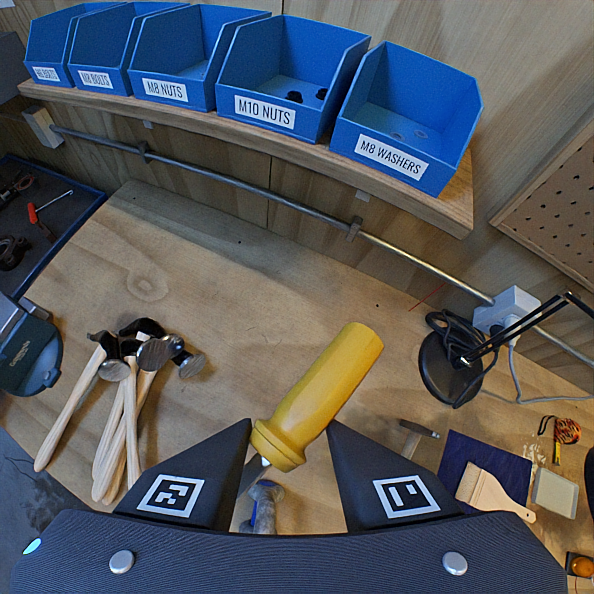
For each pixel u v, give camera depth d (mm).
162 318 477
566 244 278
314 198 454
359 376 141
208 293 509
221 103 207
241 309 503
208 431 404
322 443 415
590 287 280
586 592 291
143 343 317
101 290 485
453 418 450
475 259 392
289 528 349
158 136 464
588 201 206
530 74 167
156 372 434
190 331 473
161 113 225
